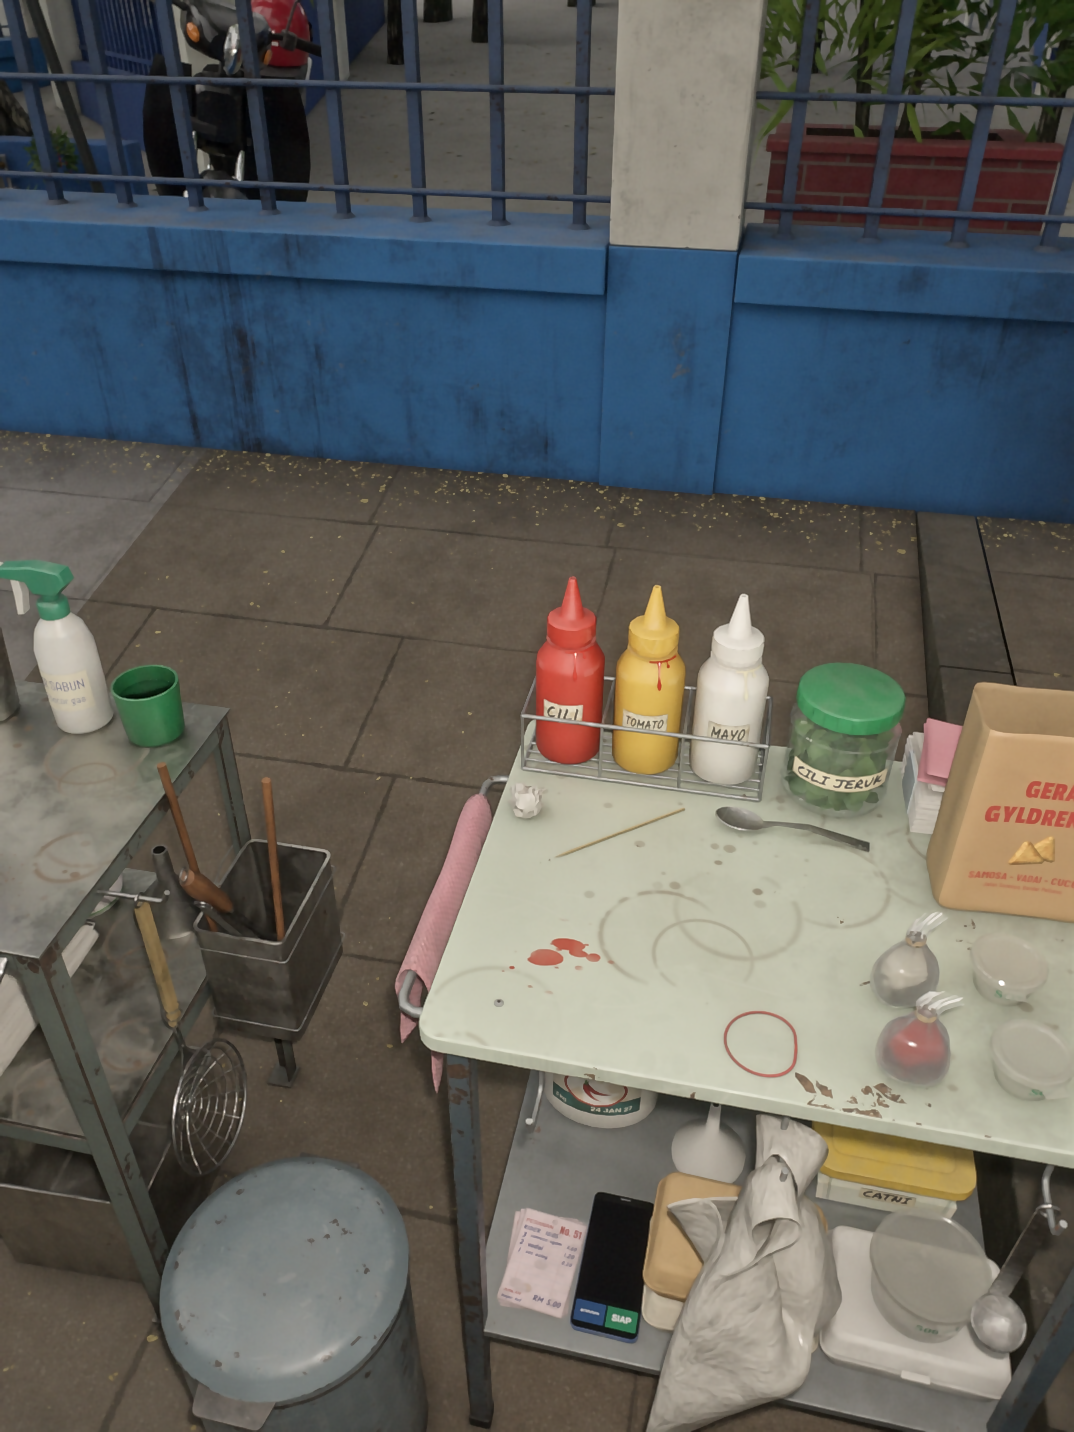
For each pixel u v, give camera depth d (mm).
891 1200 1252
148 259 2787
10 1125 1196
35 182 5742
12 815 1158
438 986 905
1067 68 2901
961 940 948
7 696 1290
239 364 2937
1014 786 890
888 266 2432
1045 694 914
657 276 2570
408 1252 1119
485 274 2629
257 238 2697
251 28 2615
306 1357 1020
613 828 1067
